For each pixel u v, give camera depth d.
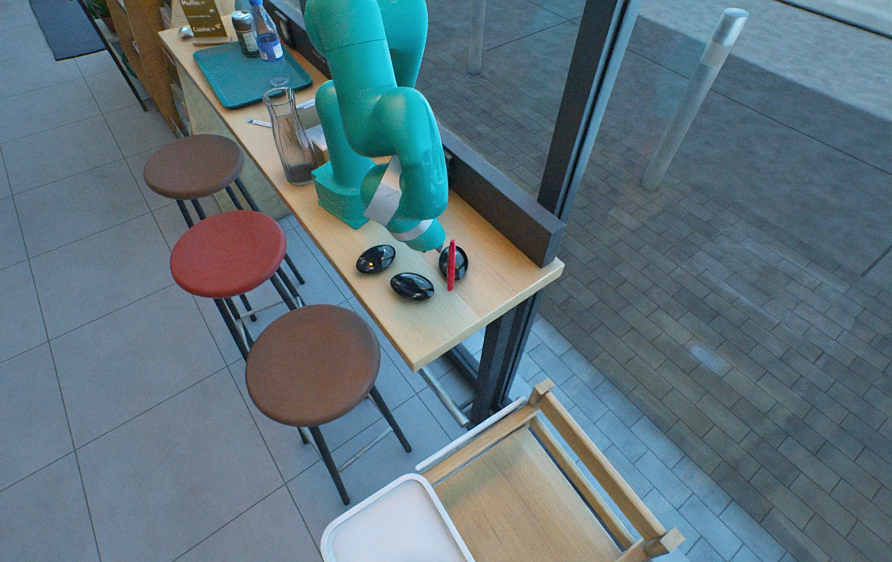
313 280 2.179
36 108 3.037
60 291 2.117
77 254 2.258
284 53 1.379
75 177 2.616
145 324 2.013
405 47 0.638
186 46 1.416
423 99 0.537
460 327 0.796
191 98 1.758
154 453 1.671
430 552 0.835
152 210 2.459
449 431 1.739
